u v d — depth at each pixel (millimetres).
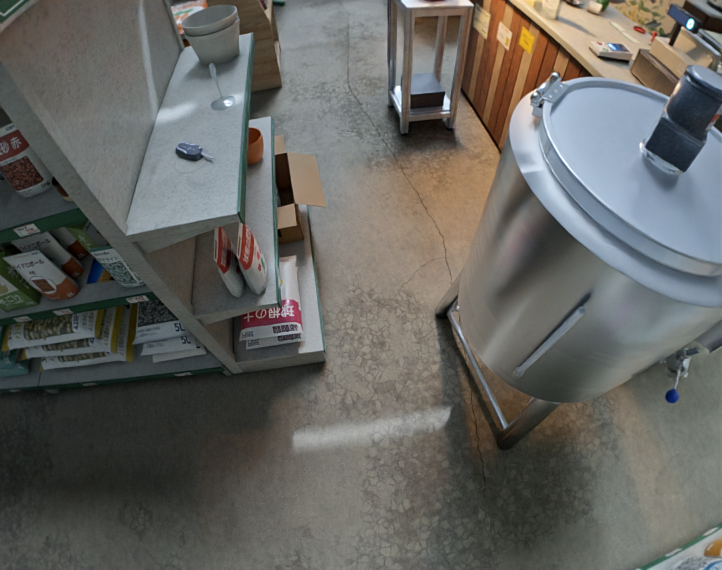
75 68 573
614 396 1368
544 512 1176
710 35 1728
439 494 1244
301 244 1672
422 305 1630
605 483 1201
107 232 716
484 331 938
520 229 649
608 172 555
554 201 562
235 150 849
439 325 1579
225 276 981
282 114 2378
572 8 1432
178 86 1038
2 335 1268
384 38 2912
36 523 1170
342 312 1631
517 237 667
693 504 1099
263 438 1374
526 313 736
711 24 1781
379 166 2071
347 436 1369
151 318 1264
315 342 1438
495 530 1162
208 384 1489
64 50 533
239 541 1180
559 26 1301
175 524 1206
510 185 653
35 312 1021
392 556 1143
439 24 1899
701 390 1332
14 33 399
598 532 1112
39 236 921
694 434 1242
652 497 1145
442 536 1167
